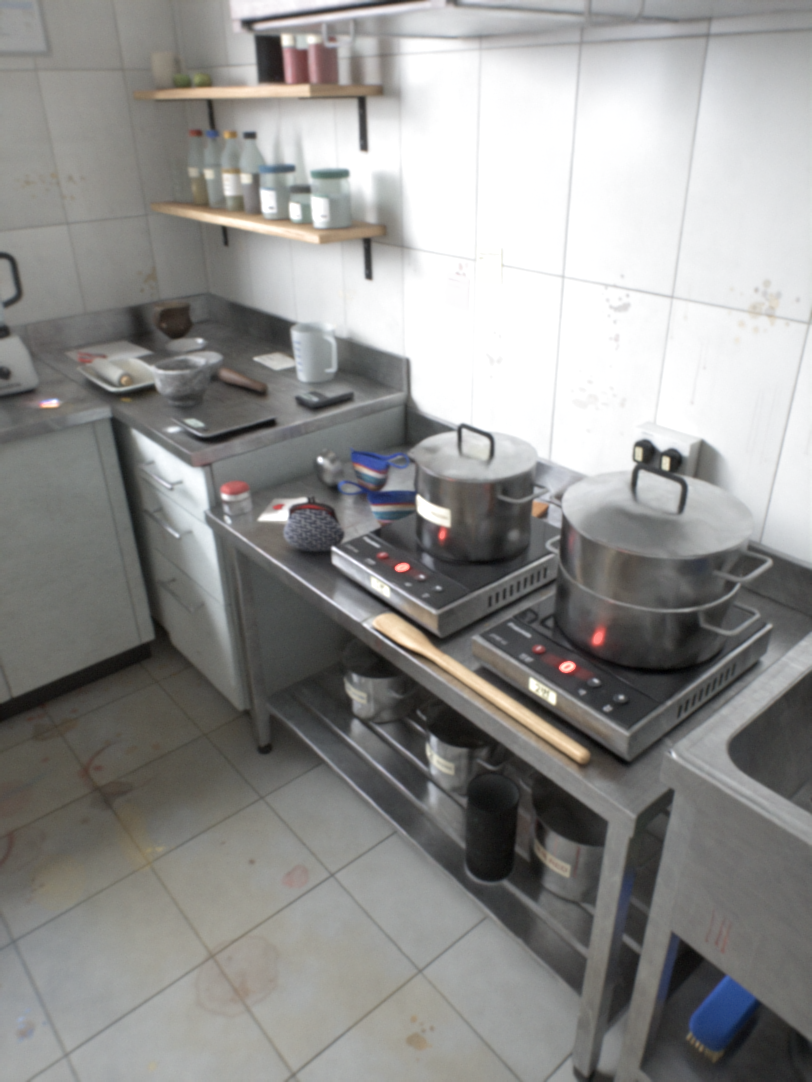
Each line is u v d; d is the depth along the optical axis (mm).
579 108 1452
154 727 2237
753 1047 1273
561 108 1481
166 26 2375
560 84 1466
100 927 1699
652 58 1319
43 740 2197
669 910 1069
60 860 1850
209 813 1967
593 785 1076
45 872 1822
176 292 2695
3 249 2313
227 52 2227
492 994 1561
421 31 1415
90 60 2279
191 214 2269
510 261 1695
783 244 1258
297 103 2065
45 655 2212
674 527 1112
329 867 1824
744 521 1152
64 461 2050
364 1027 1509
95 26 2256
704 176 1318
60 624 2208
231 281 2627
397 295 2012
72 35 2228
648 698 1126
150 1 2323
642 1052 1225
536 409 1777
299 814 1960
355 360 2209
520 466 1405
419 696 2079
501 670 1236
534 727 1160
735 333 1367
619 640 1166
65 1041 1492
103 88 2327
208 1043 1487
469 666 1302
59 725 2251
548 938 1478
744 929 952
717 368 1413
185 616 2224
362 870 1816
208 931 1688
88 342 2549
